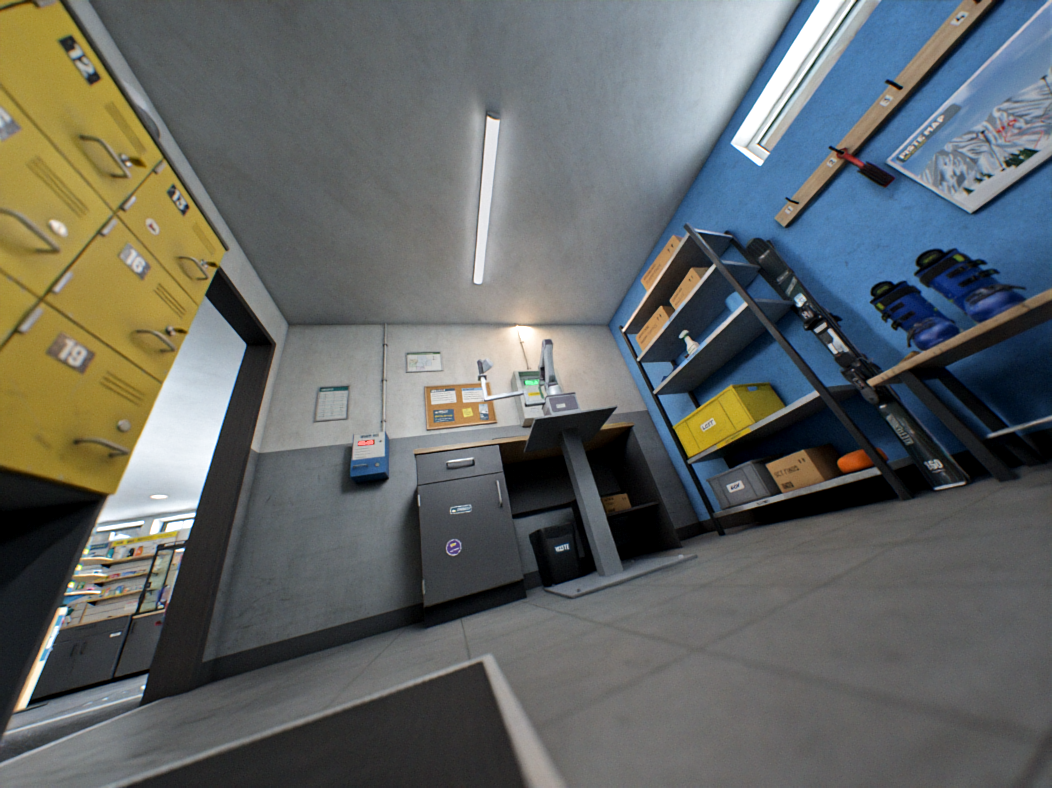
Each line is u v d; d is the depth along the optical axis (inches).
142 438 132.00
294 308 96.20
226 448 71.46
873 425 57.34
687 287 81.30
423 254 91.66
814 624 14.74
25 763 28.73
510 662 22.57
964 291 39.96
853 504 56.61
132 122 30.30
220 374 111.82
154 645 163.53
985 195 42.49
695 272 78.15
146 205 31.44
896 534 26.48
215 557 60.49
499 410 104.33
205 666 54.70
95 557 130.74
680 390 96.04
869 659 10.79
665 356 101.36
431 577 57.57
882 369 55.49
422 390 100.86
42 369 21.84
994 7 40.45
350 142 64.73
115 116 28.54
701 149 83.83
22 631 20.72
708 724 9.98
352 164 68.18
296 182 68.35
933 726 7.40
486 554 62.16
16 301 20.64
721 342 74.79
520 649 25.33
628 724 11.23
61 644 153.75
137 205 30.40
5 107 20.57
